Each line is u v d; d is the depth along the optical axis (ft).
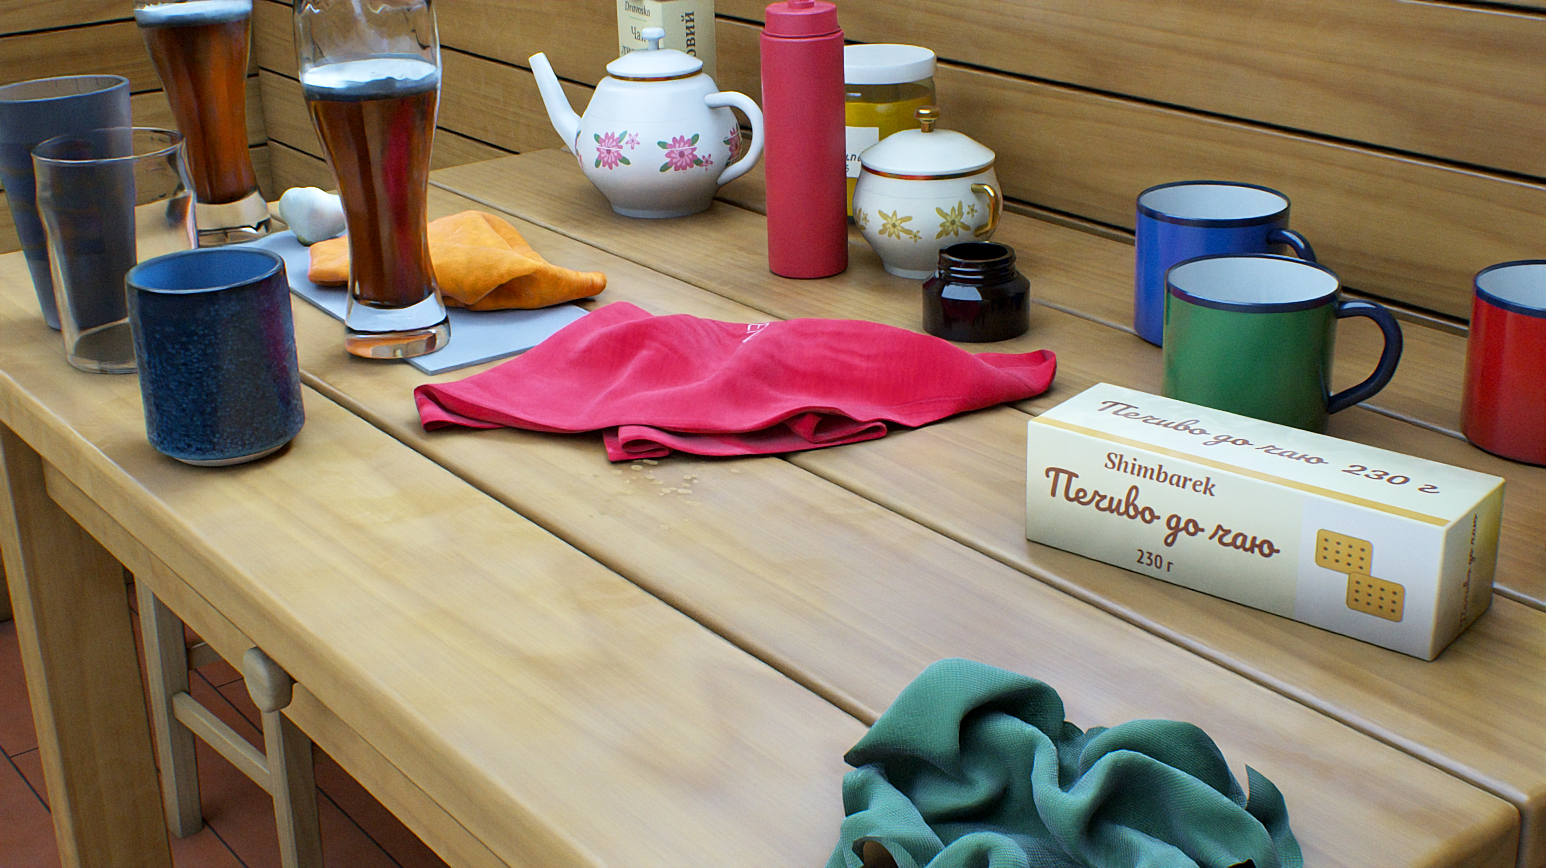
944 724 2.145
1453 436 3.214
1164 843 2.031
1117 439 2.718
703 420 3.206
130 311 3.141
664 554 2.852
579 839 2.165
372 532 2.954
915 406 3.324
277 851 6.410
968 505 2.984
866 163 4.023
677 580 2.769
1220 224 3.481
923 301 3.748
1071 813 2.020
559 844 2.172
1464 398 3.157
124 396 3.548
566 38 6.043
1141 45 4.166
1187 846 2.054
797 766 2.294
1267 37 3.895
